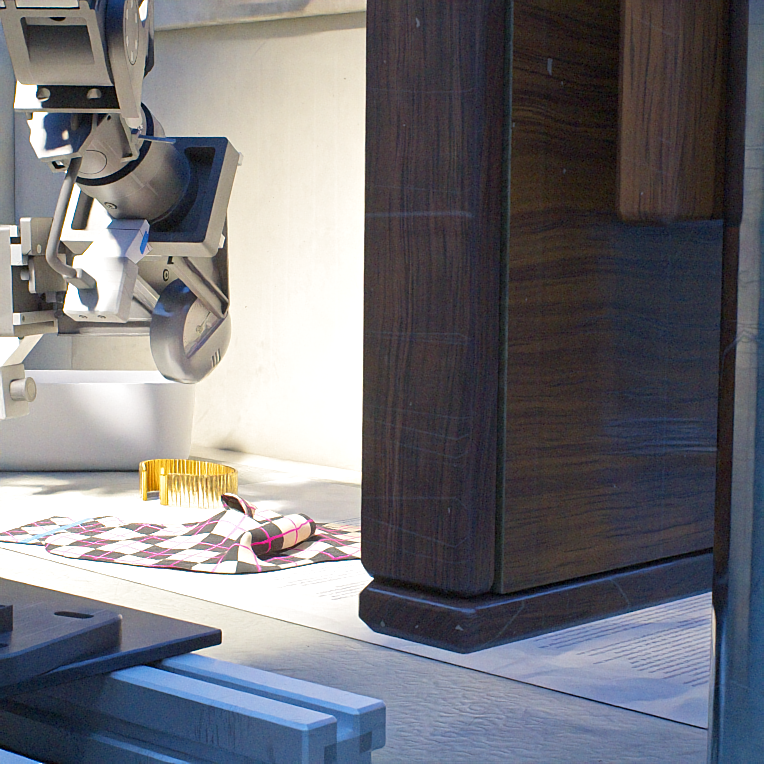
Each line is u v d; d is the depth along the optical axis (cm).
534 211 44.3
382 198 44.6
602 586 47.4
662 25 41.4
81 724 64.0
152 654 63.4
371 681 76.3
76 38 92.0
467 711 72.0
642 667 78.8
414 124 43.7
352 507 119.1
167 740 61.2
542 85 44.1
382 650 81.6
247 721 57.6
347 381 136.9
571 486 46.2
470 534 43.6
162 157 104.1
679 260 48.8
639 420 48.1
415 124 43.7
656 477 48.8
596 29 45.5
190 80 147.8
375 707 58.5
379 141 44.6
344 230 136.1
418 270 43.9
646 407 48.2
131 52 94.7
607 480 47.3
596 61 45.6
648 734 69.1
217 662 63.5
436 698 73.8
